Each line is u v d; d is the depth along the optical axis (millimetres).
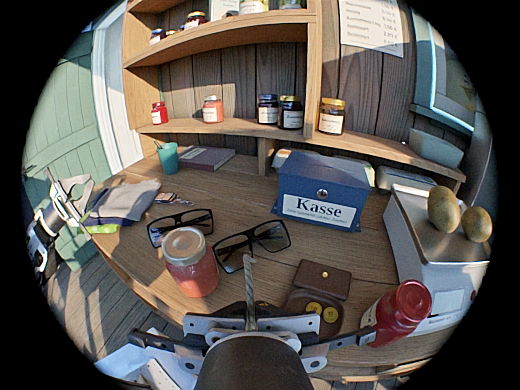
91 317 711
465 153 375
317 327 100
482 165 226
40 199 651
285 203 384
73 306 703
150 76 640
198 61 607
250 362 52
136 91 602
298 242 348
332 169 364
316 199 352
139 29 455
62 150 791
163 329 827
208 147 766
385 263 284
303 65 504
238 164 662
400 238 272
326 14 371
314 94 367
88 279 981
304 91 551
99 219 338
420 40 267
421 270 180
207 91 669
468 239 187
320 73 455
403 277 223
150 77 642
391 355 136
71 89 691
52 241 186
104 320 741
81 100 823
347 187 315
